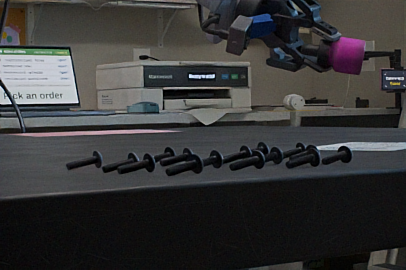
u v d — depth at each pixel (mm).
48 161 603
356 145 729
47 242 379
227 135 1039
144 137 1026
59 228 382
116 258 397
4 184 427
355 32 3439
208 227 422
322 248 459
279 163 532
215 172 477
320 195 457
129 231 400
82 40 3122
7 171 514
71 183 425
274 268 2968
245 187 433
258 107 3178
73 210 385
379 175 478
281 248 445
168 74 2806
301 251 452
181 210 414
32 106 2685
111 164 490
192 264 418
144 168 518
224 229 427
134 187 403
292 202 448
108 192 395
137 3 2999
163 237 409
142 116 2552
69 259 385
